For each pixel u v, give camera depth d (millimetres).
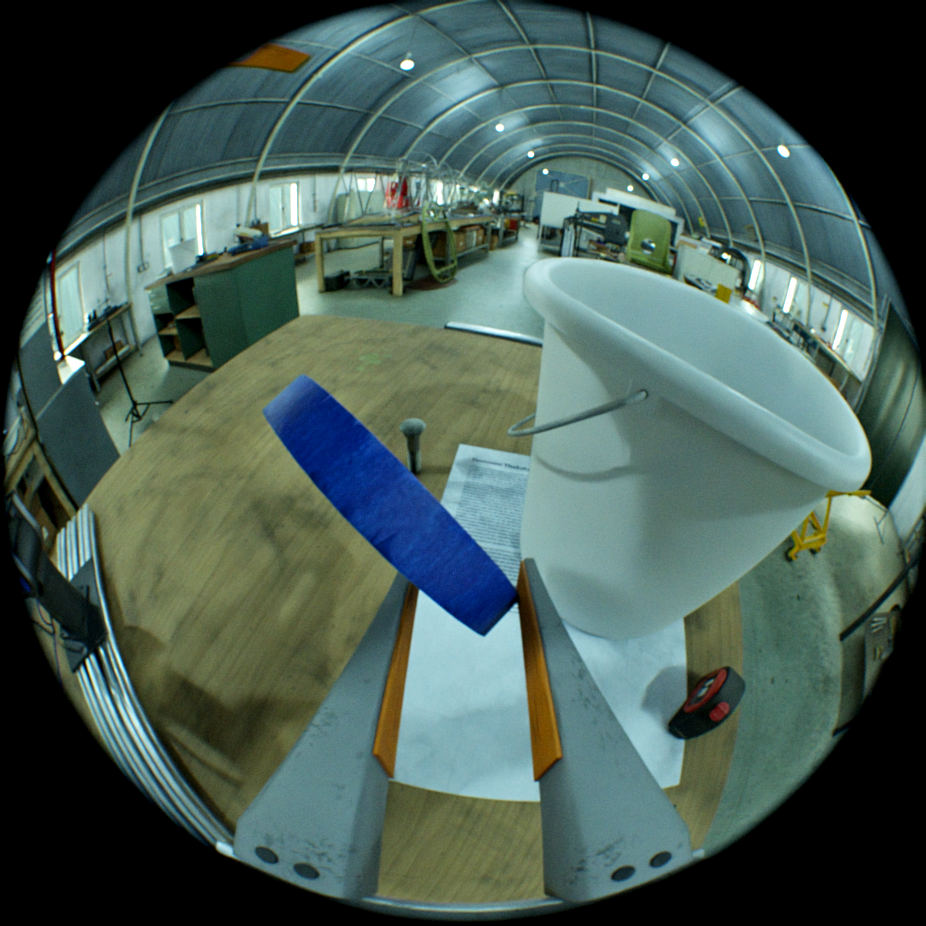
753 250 6006
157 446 446
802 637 926
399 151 6095
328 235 3298
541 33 1682
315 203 5351
